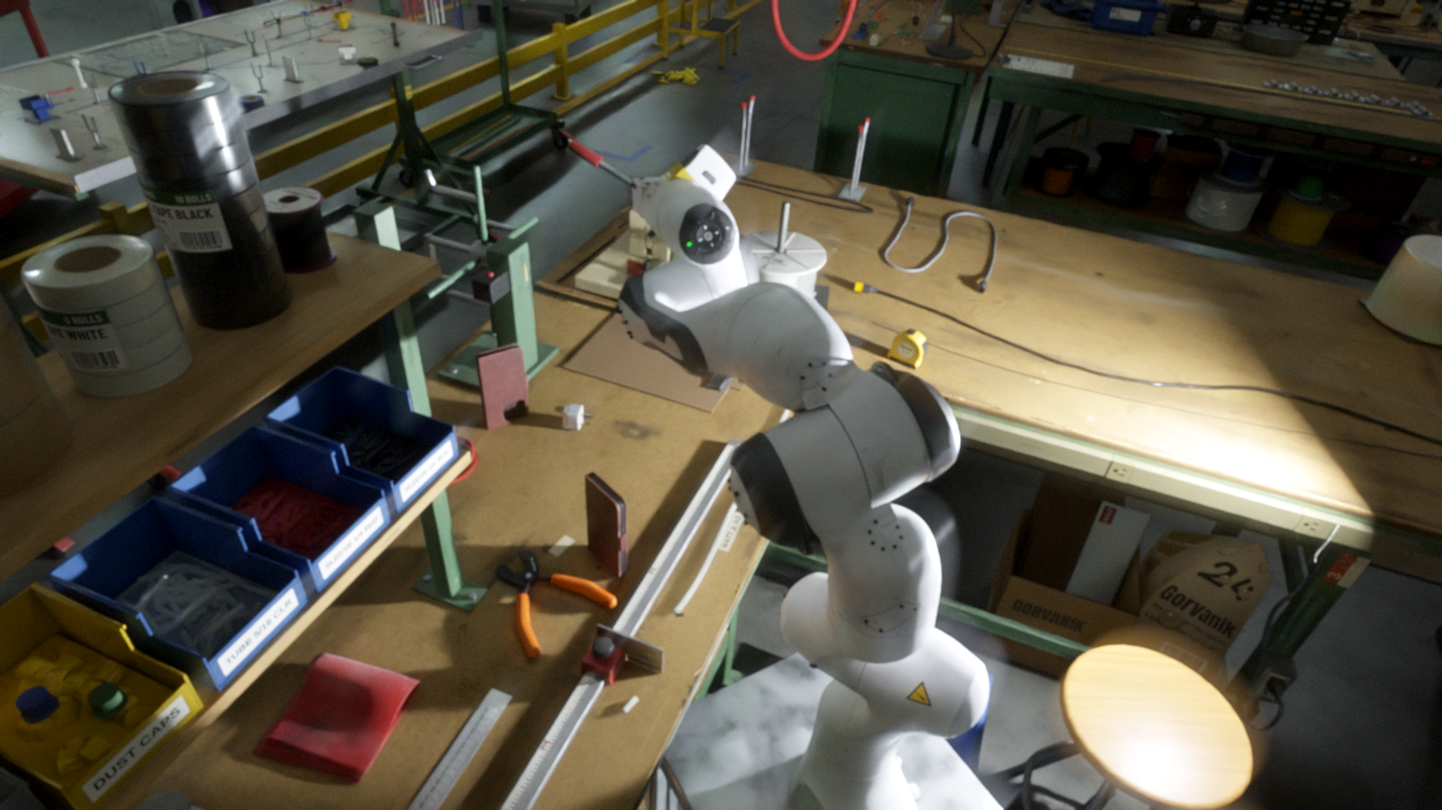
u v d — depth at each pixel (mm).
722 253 997
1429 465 1577
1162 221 3795
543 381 1605
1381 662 2281
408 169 4156
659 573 1233
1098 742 1461
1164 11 5469
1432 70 7613
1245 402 1703
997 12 4050
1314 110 3325
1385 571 2555
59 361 660
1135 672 1582
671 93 5701
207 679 709
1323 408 1704
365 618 1151
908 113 3850
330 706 1034
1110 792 1559
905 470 747
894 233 2219
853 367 783
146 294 609
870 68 3827
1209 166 3828
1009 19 4243
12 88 2373
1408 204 3681
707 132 5155
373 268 805
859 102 3906
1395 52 5144
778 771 1213
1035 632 2071
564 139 4719
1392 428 1662
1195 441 1589
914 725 935
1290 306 2040
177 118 602
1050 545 2220
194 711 696
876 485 742
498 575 1214
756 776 1205
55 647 716
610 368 1648
